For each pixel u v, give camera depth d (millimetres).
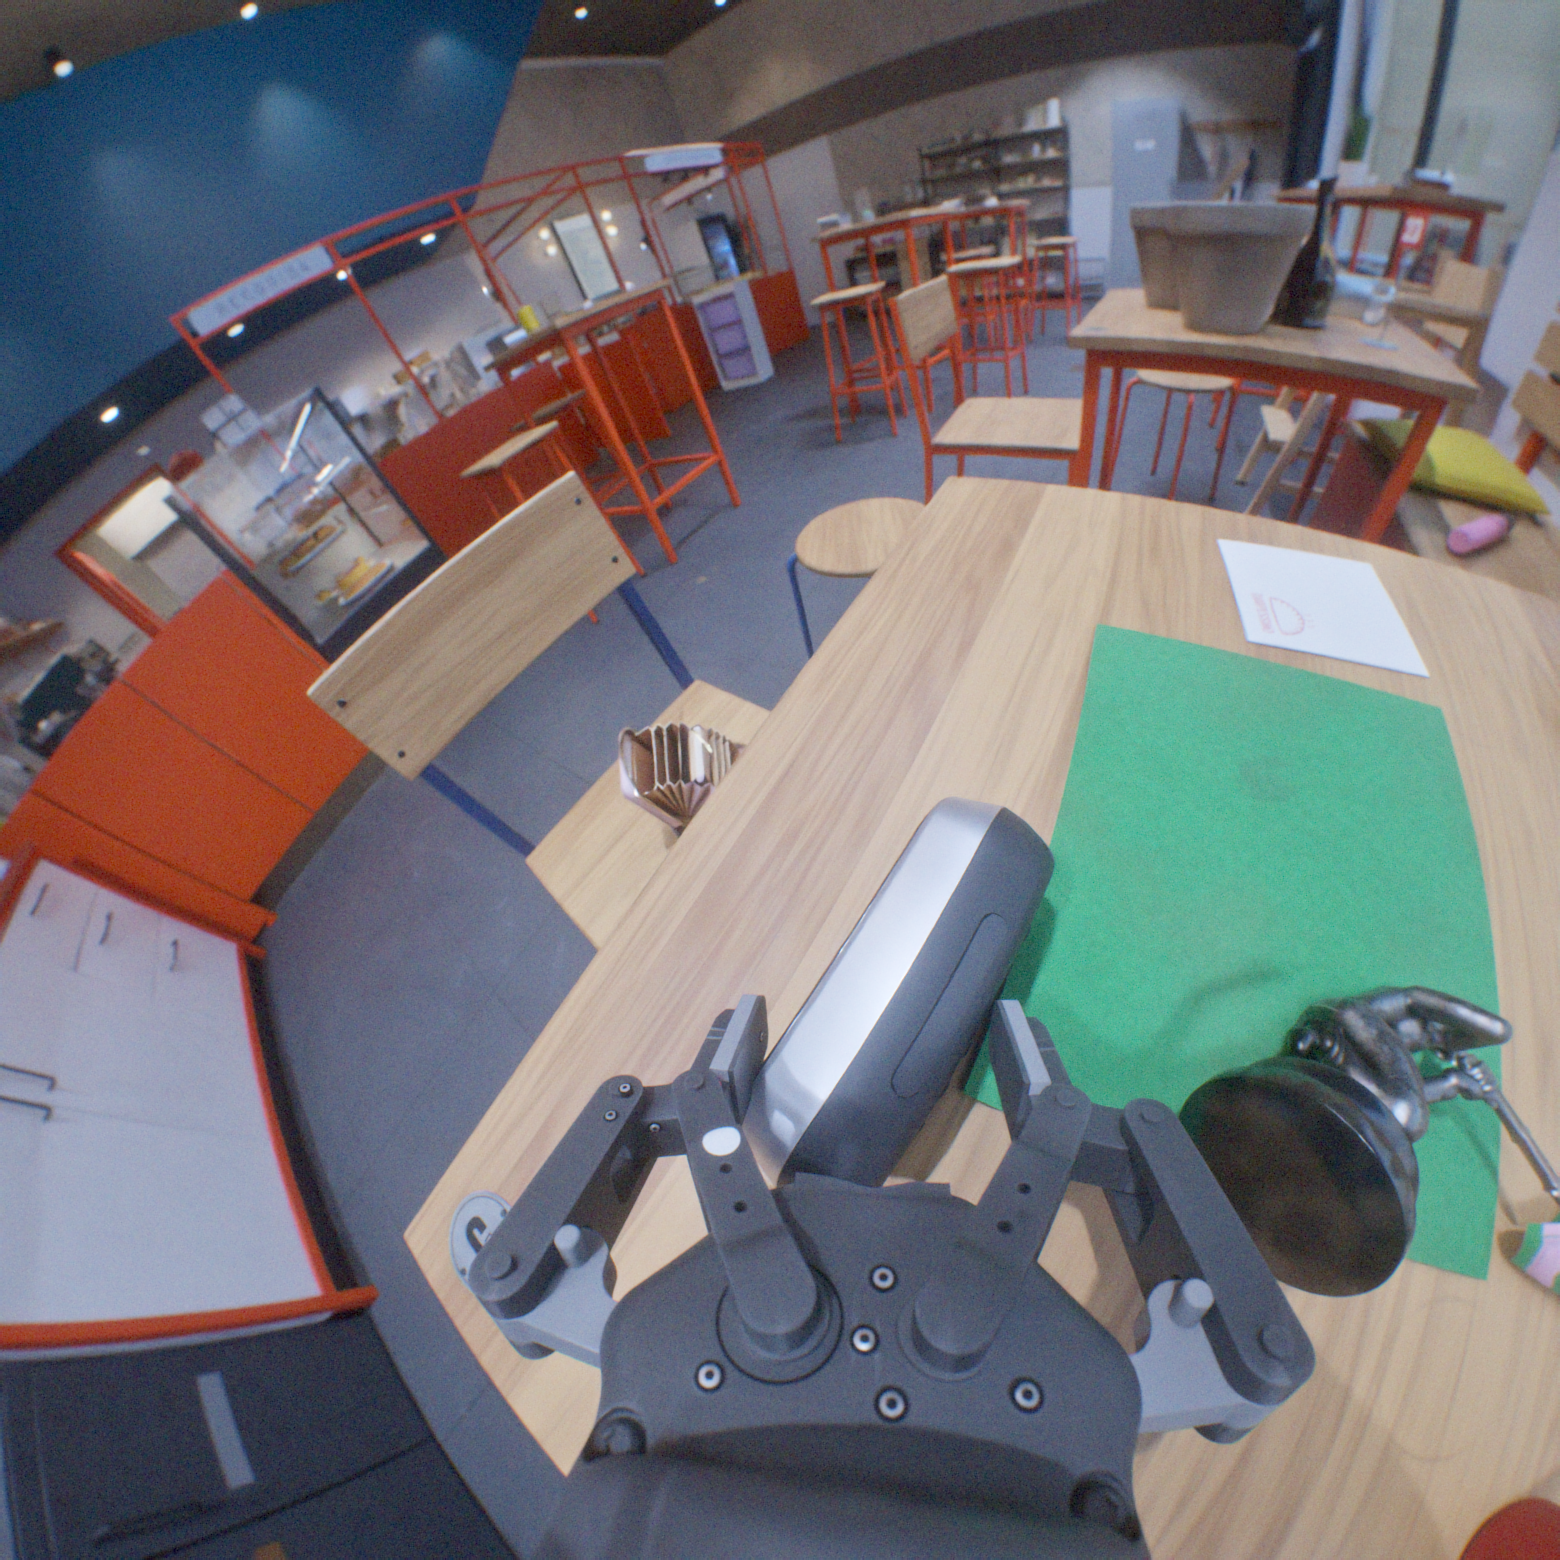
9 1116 344
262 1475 255
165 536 4087
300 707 1460
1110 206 3130
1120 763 209
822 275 5341
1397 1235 52
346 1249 748
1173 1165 67
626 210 4324
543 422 1944
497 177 3170
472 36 1714
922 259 4327
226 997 1095
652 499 2702
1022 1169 71
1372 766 161
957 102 2951
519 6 1743
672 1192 162
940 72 2744
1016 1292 51
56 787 837
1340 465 851
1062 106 2574
